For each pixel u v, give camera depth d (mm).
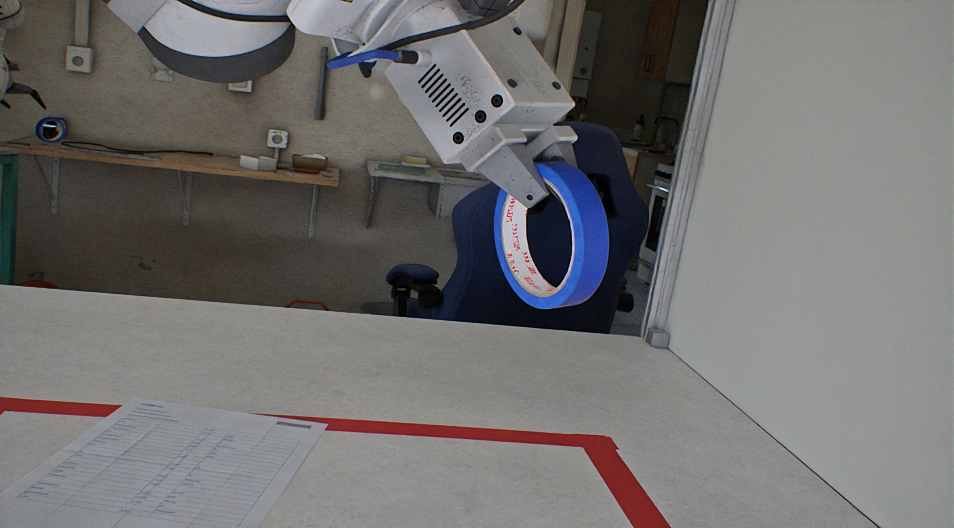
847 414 966
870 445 921
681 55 6588
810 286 1068
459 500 839
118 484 793
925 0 919
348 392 1088
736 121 1321
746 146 1278
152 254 3579
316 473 860
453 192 3280
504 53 538
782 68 1202
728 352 1257
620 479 930
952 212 841
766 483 967
